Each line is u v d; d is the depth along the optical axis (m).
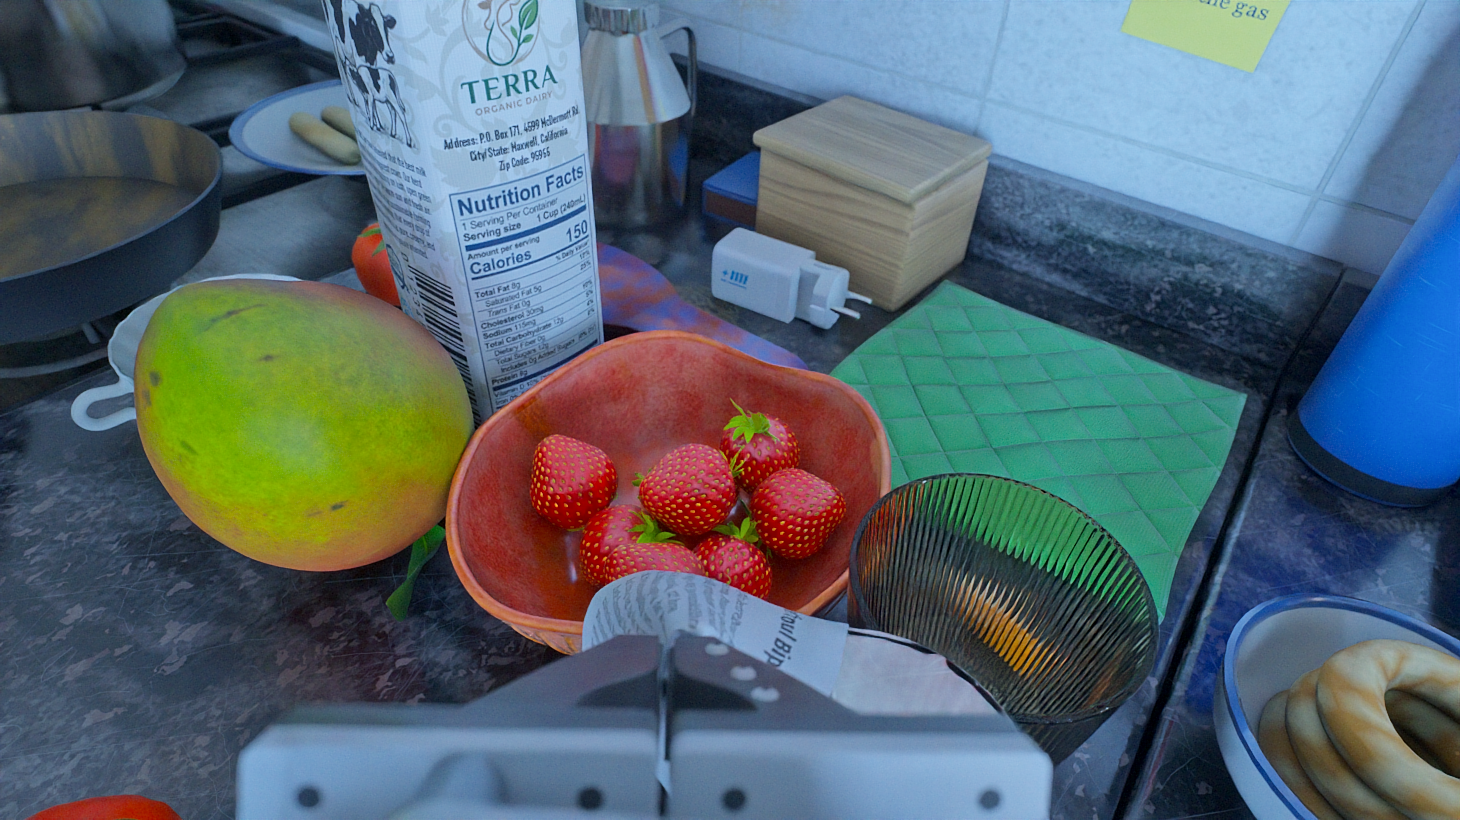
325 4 0.297
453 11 0.270
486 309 0.337
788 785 0.089
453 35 0.274
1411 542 0.383
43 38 0.614
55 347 0.500
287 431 0.236
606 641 0.156
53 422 0.387
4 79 0.614
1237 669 0.290
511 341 0.353
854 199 0.484
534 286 0.346
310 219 0.651
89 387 0.408
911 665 0.190
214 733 0.277
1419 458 0.380
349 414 0.247
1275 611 0.288
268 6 0.898
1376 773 0.234
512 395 0.370
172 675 0.293
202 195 0.486
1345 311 0.447
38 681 0.287
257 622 0.311
